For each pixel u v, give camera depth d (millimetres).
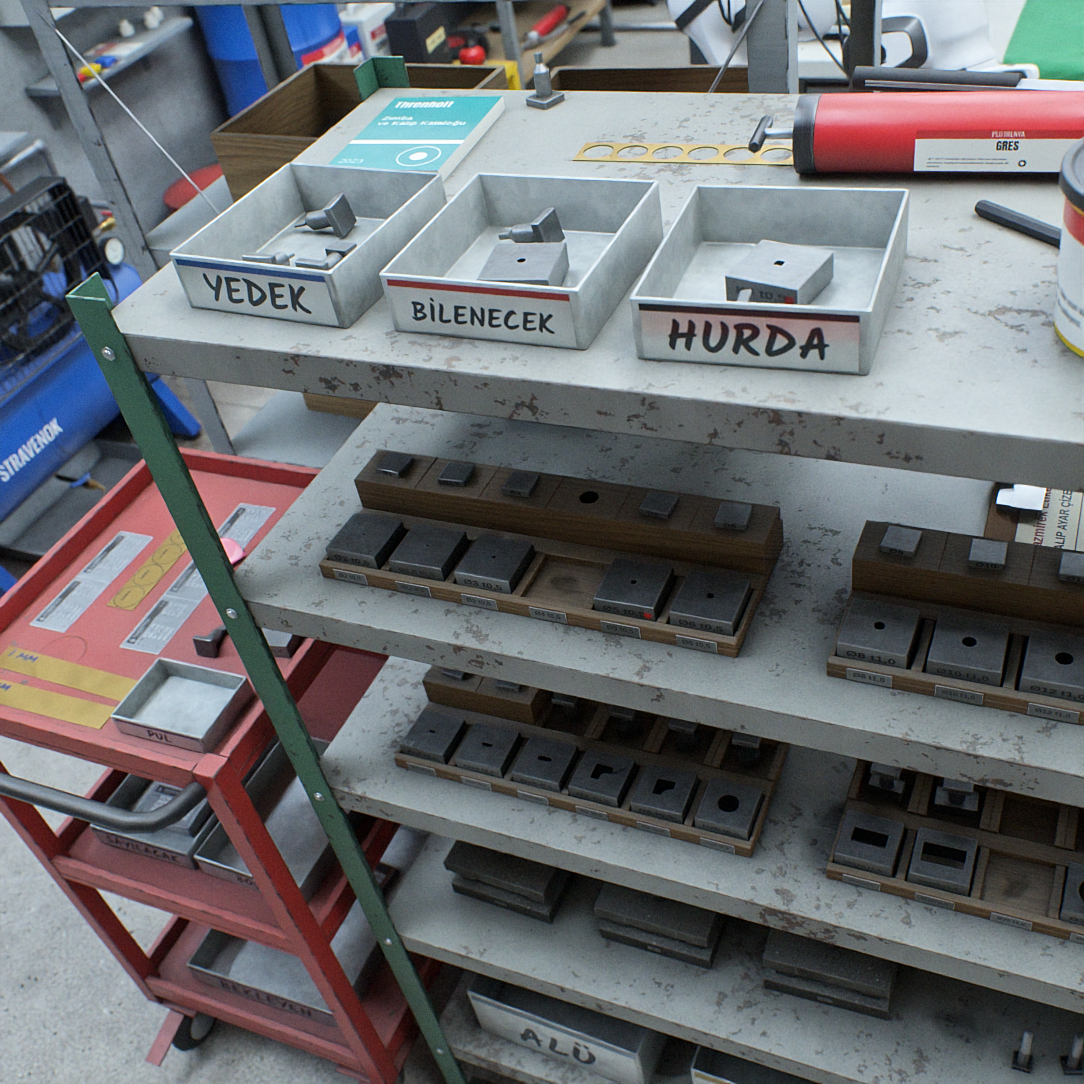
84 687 1379
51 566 1528
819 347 700
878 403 682
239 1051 1916
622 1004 1338
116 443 3191
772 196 805
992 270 769
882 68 939
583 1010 1652
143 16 3429
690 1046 1595
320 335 830
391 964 1509
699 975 1351
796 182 898
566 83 1531
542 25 4577
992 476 668
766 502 1056
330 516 1131
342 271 812
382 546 1044
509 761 1216
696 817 1121
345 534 1063
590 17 4778
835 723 866
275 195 942
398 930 1449
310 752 1202
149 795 1659
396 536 1062
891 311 750
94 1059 1942
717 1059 1575
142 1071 1915
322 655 1359
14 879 2235
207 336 852
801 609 954
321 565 1056
